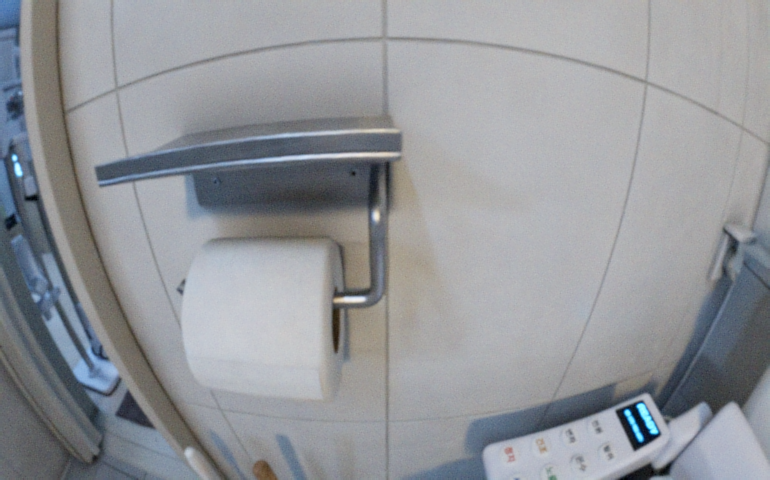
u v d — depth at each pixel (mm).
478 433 412
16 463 255
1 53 276
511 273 286
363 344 321
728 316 322
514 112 222
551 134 228
